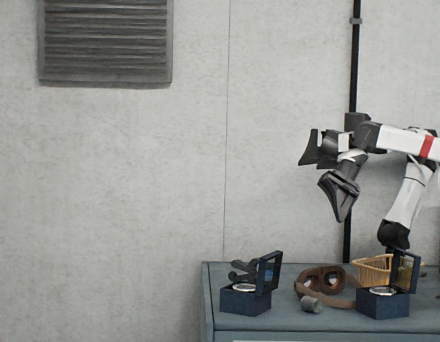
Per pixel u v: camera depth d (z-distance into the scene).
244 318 3.201
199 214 3.860
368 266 3.455
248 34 3.777
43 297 3.886
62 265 3.872
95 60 3.712
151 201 3.849
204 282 3.559
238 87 3.801
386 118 3.832
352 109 3.778
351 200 3.217
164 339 3.921
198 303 3.906
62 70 3.711
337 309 3.309
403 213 3.702
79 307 3.895
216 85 3.798
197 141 3.824
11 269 3.868
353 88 3.768
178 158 3.830
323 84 3.809
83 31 3.693
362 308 3.270
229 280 3.587
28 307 3.889
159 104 3.802
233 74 3.795
